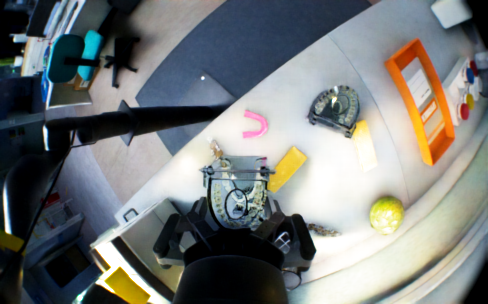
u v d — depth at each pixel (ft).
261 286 0.215
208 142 1.256
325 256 1.208
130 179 5.940
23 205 0.347
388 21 0.611
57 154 0.920
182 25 3.891
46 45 2.792
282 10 3.096
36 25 1.593
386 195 0.933
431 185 0.744
